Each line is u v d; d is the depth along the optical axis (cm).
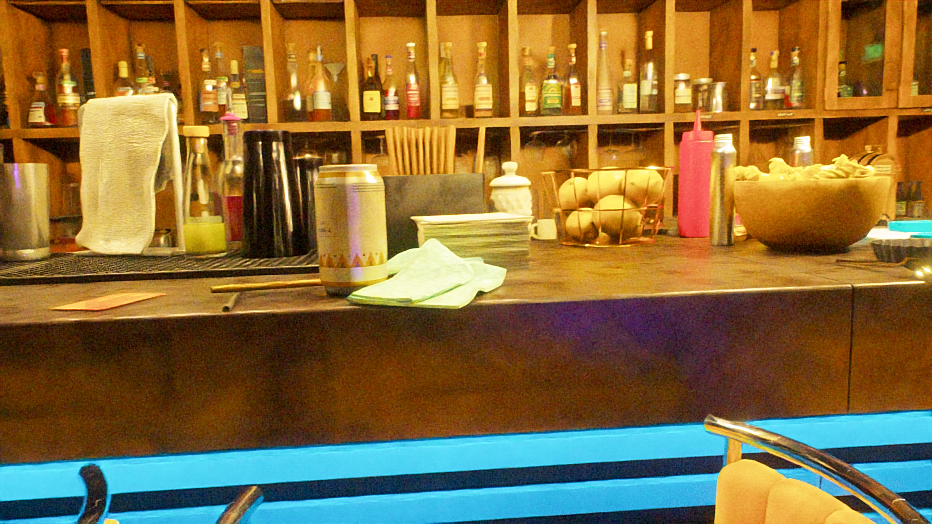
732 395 62.7
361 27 314.7
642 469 83.8
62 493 76.8
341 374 59.7
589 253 93.5
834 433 83.2
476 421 61.2
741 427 52.5
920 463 85.2
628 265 79.9
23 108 280.4
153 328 57.9
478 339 60.2
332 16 311.6
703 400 62.6
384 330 59.4
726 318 61.7
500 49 313.6
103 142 100.8
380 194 64.4
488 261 79.5
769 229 87.7
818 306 62.3
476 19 318.2
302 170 101.8
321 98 288.0
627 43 325.0
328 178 62.7
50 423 58.3
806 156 111.1
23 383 57.7
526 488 81.7
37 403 58.0
